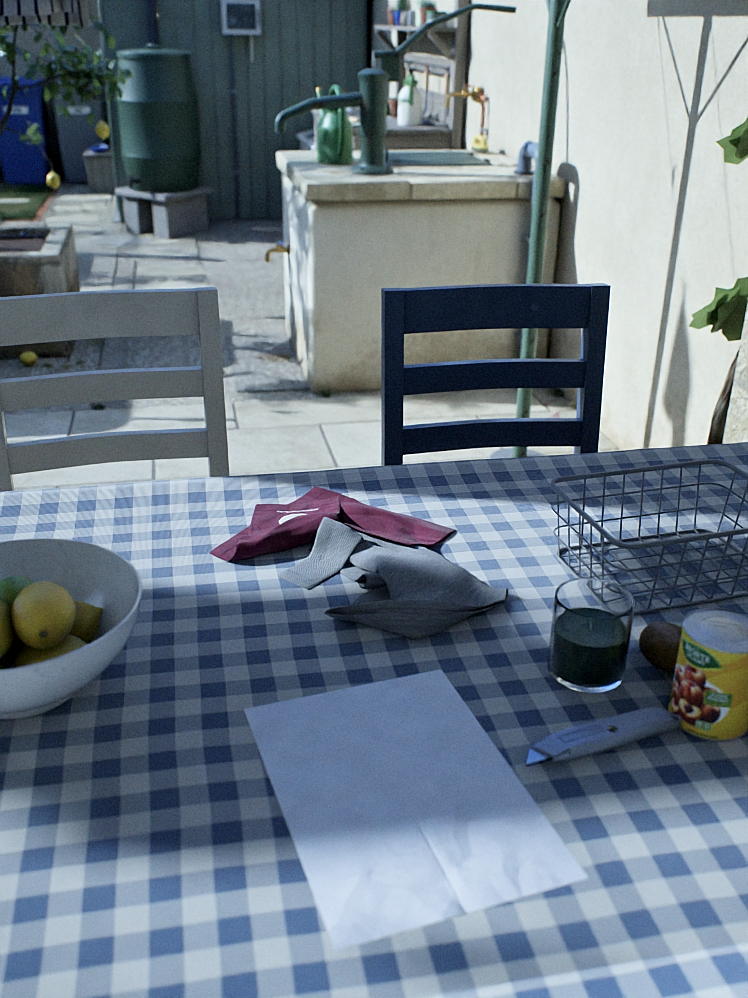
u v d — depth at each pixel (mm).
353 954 716
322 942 725
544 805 857
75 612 954
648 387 3306
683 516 1370
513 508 1384
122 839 813
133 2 6752
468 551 1269
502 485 1452
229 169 7338
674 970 708
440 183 3744
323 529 1235
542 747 906
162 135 6544
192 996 683
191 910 749
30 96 8580
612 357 3566
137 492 1397
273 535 1243
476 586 1175
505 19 4411
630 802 862
